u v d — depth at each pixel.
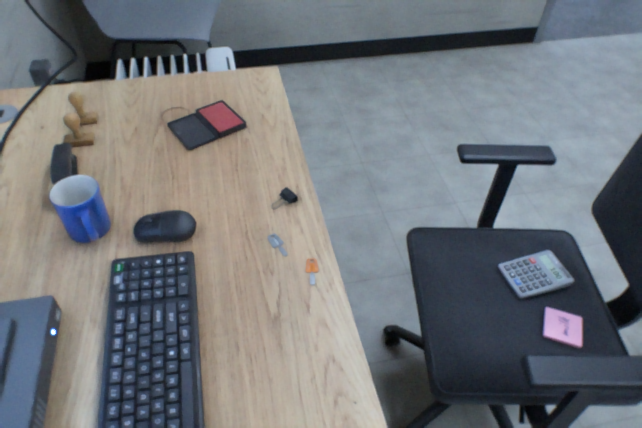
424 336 1.112
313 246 0.913
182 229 0.894
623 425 1.435
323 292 0.844
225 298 0.831
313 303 0.828
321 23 2.649
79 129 1.135
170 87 1.262
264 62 2.738
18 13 1.701
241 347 0.770
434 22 2.779
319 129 2.366
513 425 1.428
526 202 2.057
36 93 1.215
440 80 2.688
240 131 1.144
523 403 1.024
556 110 2.518
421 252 1.262
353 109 2.484
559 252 1.264
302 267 0.879
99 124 1.150
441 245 1.274
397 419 1.433
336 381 0.736
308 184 1.027
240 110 1.200
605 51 2.949
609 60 2.877
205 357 0.758
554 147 2.311
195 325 0.780
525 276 1.188
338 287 0.852
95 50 2.508
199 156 1.080
